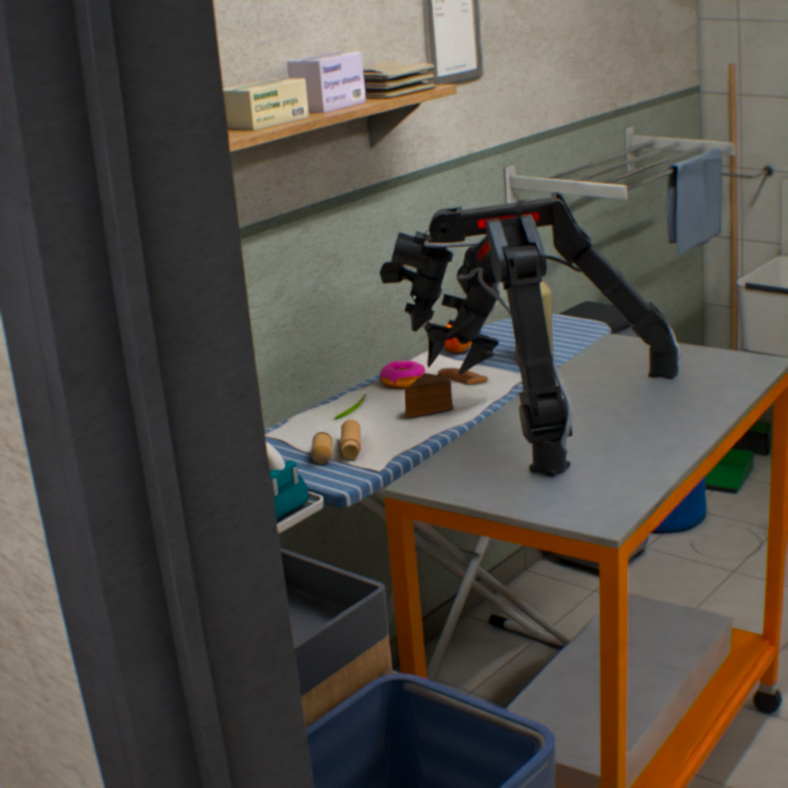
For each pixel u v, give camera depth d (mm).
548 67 3419
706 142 3637
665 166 4025
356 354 3009
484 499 2161
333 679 1532
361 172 2909
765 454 4347
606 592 2029
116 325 673
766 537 3807
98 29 613
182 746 766
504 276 2215
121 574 705
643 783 2460
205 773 777
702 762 2562
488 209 2539
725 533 3858
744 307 3864
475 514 2132
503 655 3344
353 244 2932
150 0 648
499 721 1489
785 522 2785
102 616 705
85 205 642
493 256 2242
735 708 2698
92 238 650
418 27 2971
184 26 670
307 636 1481
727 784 2747
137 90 654
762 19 3895
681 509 3867
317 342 2897
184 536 722
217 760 775
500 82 3261
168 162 680
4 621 819
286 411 2857
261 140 2391
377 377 2873
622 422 2419
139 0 643
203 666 752
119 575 704
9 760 902
